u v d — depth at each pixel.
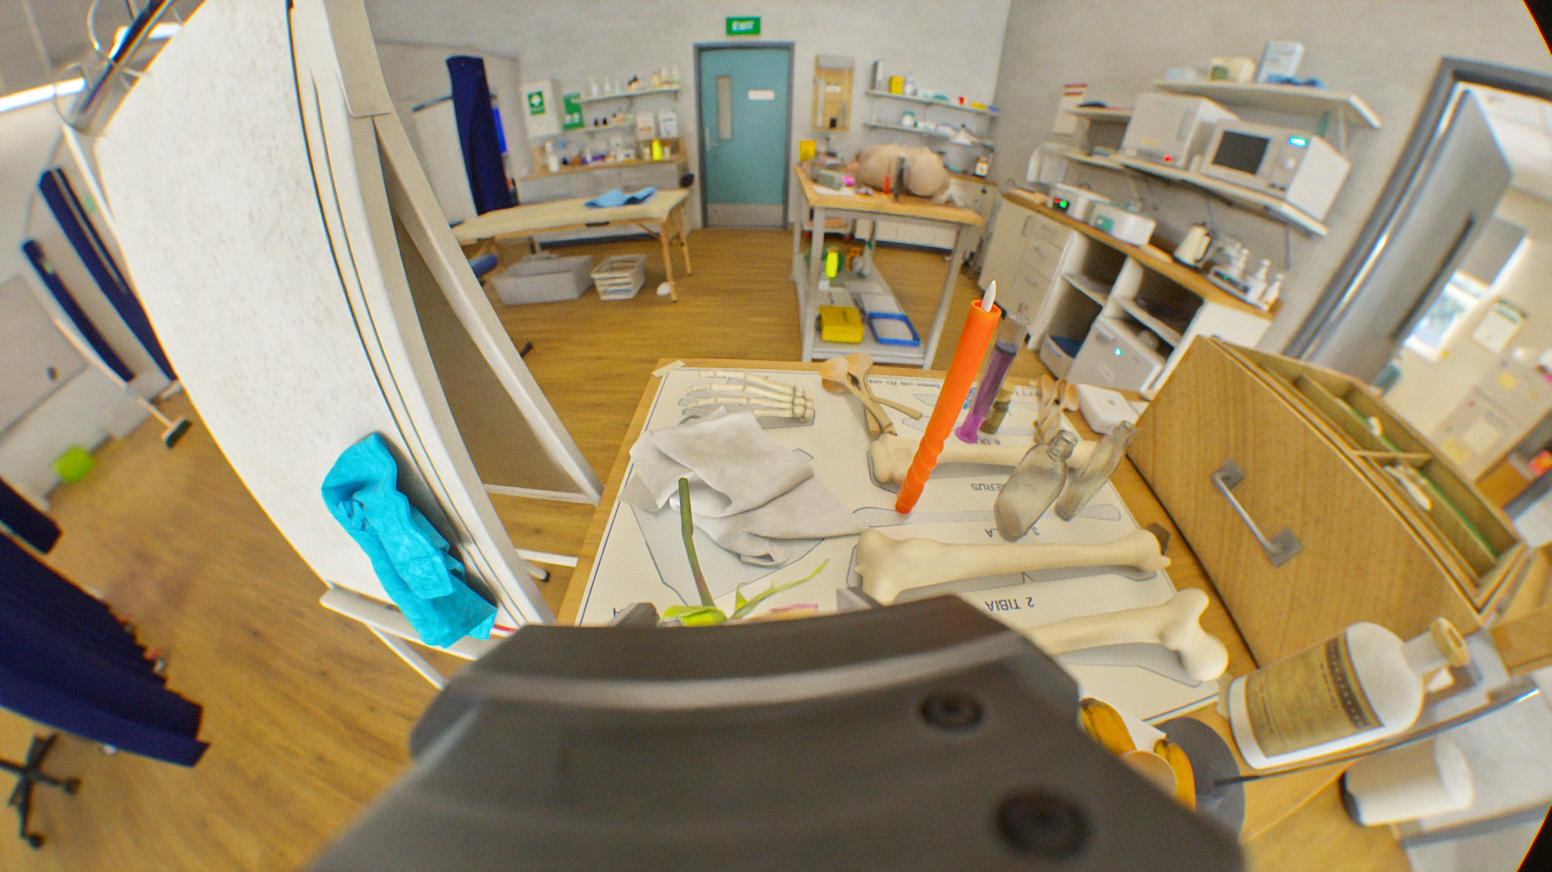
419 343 0.202
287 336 0.179
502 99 3.142
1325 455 0.169
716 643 0.058
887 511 0.384
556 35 2.736
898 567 0.285
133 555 0.788
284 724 0.602
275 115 0.102
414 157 0.167
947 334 2.363
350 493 0.229
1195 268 1.200
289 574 0.968
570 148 3.609
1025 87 2.449
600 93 3.207
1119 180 1.732
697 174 3.860
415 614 0.266
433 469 0.241
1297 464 0.197
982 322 0.228
